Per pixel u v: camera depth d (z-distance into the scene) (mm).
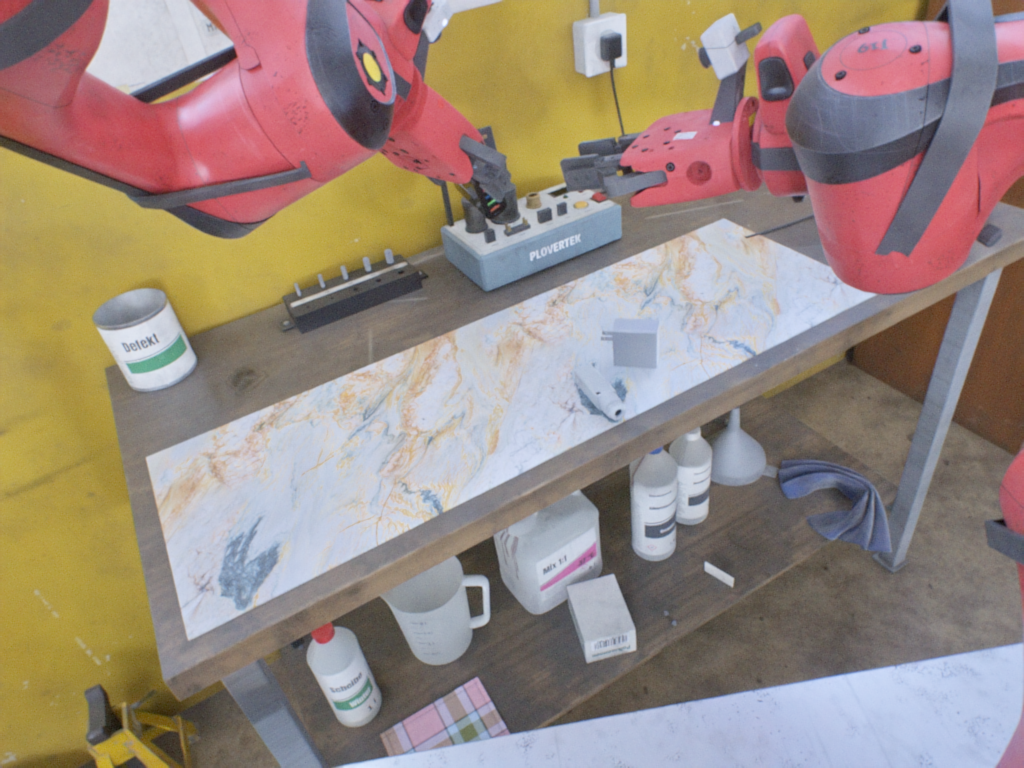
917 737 601
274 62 448
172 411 1014
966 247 474
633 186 618
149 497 882
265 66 450
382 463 873
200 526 828
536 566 1351
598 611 1356
